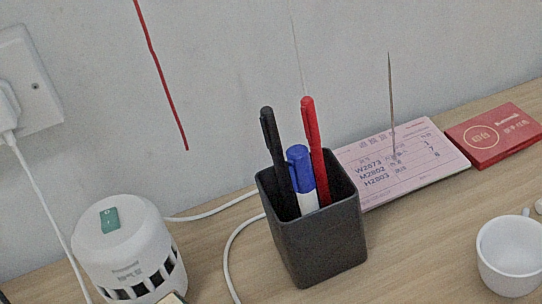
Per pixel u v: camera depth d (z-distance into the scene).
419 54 0.661
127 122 0.511
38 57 0.420
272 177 0.502
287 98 0.598
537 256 0.513
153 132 0.533
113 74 0.476
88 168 0.515
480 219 0.578
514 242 0.524
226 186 0.623
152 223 0.423
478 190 0.608
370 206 0.569
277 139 0.449
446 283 0.519
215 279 0.518
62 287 0.505
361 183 0.593
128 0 0.446
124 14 0.451
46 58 0.434
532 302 0.503
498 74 0.757
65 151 0.491
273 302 0.501
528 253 0.522
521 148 0.646
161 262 0.435
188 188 0.596
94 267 0.399
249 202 0.593
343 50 0.600
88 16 0.435
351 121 0.667
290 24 0.546
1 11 0.392
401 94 0.684
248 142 0.604
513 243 0.525
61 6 0.418
